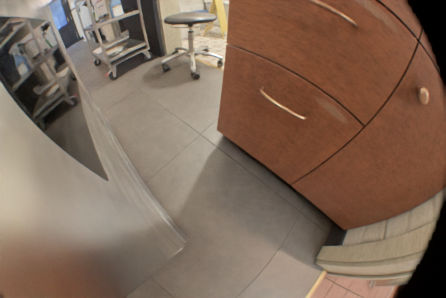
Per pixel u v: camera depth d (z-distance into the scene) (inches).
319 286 10.32
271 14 6.94
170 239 9.48
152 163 25.01
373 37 2.37
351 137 7.71
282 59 9.06
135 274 2.82
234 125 19.36
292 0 5.05
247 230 18.57
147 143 27.29
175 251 7.93
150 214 10.47
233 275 14.81
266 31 8.28
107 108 33.56
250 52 10.85
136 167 24.60
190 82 37.51
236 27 9.70
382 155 5.29
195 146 26.70
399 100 2.55
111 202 5.54
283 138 14.31
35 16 2.66
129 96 35.53
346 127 7.77
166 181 23.21
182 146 26.78
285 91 10.80
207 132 28.34
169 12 35.75
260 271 14.69
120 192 7.77
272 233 17.88
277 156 16.75
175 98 34.02
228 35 10.83
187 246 17.63
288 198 20.69
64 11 68.79
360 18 2.34
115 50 37.62
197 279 14.70
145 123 30.05
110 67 36.21
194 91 35.28
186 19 26.08
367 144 6.49
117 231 4.11
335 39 4.86
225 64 13.58
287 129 13.18
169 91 35.64
